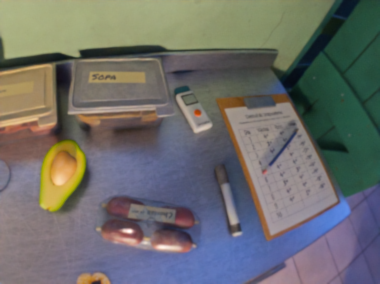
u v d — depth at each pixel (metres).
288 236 0.330
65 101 0.427
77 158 0.326
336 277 0.933
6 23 0.313
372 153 0.417
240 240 0.320
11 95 0.319
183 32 0.452
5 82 0.332
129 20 0.393
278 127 0.474
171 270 0.279
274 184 0.386
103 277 0.254
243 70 0.580
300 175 0.406
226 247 0.311
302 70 1.779
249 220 0.343
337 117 0.531
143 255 0.288
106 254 0.279
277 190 0.379
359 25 0.445
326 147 0.592
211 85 0.523
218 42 0.503
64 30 0.368
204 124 0.429
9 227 0.268
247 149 0.426
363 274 0.935
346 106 0.499
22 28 0.333
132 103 0.354
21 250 0.253
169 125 0.436
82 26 0.373
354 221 1.182
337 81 0.524
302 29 0.531
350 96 0.484
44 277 0.238
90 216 0.309
